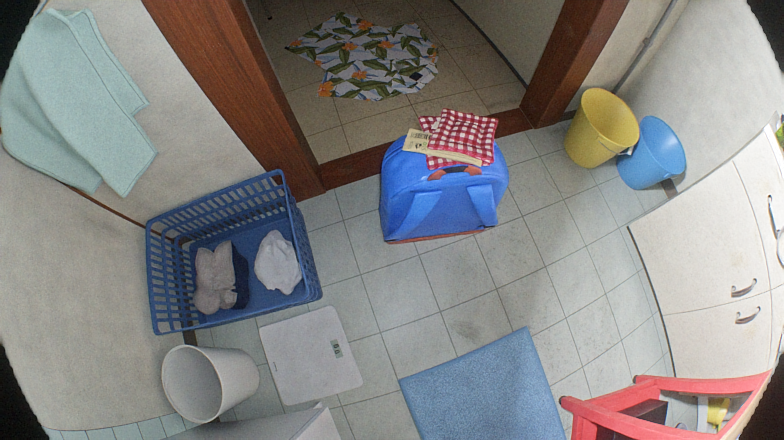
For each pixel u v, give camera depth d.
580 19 0.652
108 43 0.286
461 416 0.785
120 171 0.425
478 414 0.784
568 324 0.876
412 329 0.901
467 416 0.784
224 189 0.793
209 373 0.811
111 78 0.327
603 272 0.930
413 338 0.890
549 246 0.976
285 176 0.881
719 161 0.675
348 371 0.836
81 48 0.230
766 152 0.272
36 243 0.320
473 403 0.798
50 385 0.214
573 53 0.754
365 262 0.981
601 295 0.901
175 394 0.610
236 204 0.872
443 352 0.871
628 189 1.043
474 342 0.877
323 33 1.406
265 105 0.597
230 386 0.643
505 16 1.051
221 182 0.791
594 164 1.030
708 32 0.487
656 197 1.026
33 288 0.277
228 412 0.795
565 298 0.908
